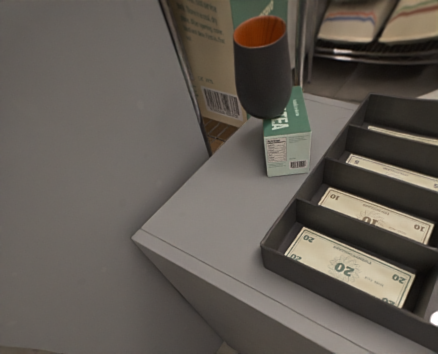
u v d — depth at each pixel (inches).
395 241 12.20
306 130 14.75
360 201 15.22
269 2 22.52
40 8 10.82
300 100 16.31
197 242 15.30
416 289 12.44
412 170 16.25
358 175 14.60
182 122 16.61
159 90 14.42
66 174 12.31
